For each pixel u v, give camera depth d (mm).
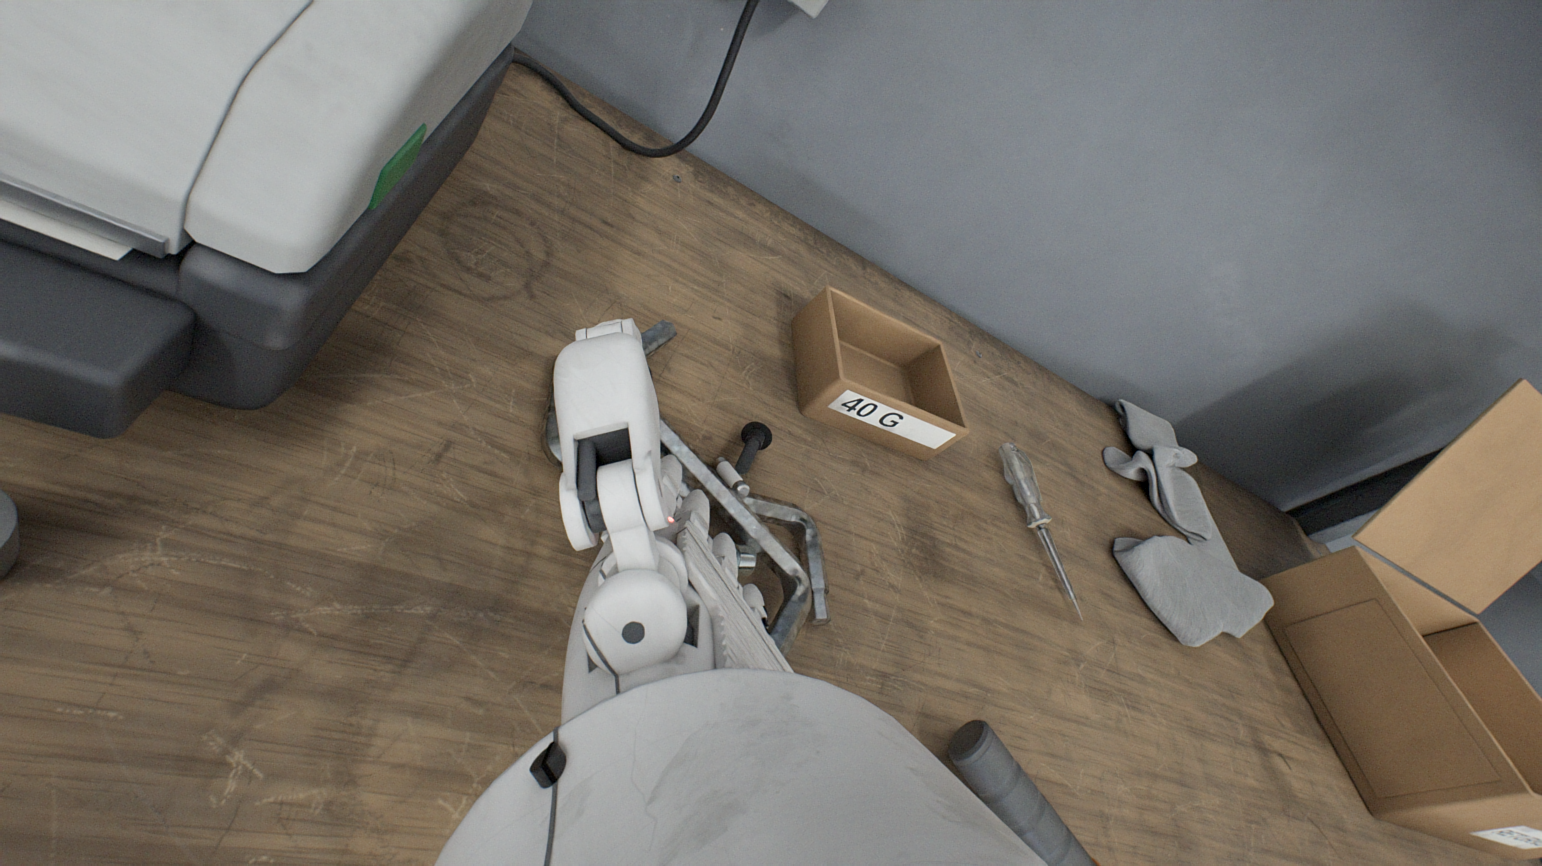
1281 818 490
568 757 84
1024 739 384
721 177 574
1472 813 549
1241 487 916
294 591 224
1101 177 602
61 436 214
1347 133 573
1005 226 639
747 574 326
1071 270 676
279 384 235
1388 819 570
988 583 452
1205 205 623
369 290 309
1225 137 575
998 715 383
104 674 189
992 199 618
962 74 537
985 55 526
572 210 430
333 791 202
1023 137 575
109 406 184
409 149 228
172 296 201
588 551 295
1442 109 559
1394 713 584
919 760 79
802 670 324
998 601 447
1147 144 580
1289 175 601
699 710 83
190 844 180
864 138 576
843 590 371
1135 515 658
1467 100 554
